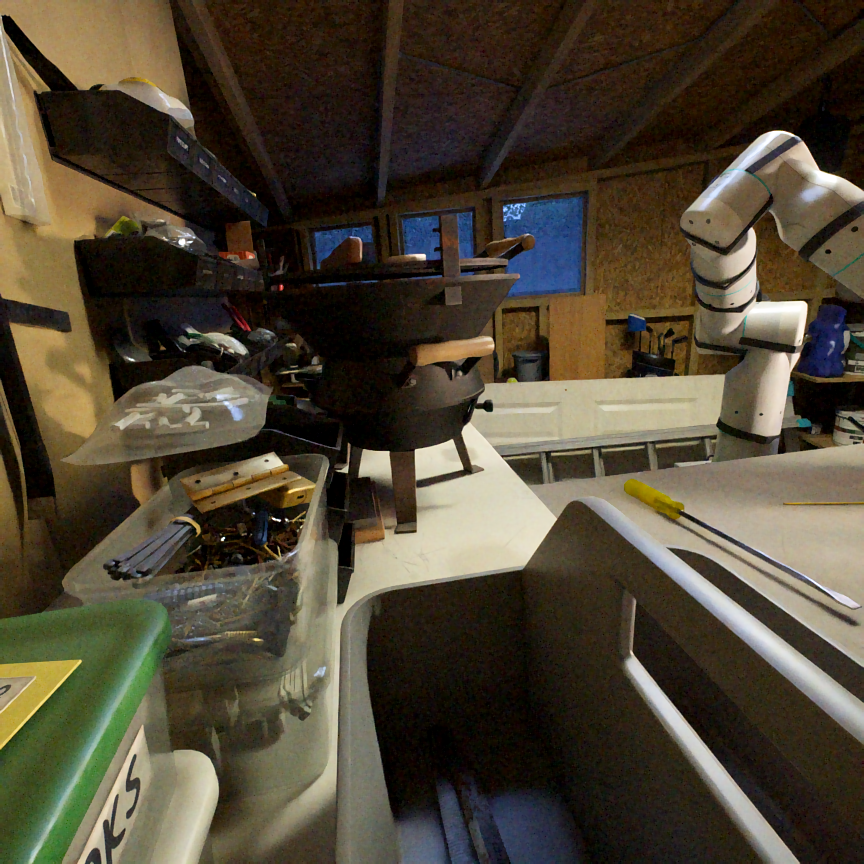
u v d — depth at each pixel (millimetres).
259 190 2744
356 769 202
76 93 594
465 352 531
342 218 2958
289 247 3057
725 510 641
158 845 198
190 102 1877
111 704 157
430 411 599
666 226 2744
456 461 854
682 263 2789
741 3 1591
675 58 1900
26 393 480
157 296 885
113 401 695
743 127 2342
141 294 789
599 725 221
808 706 108
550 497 720
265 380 3476
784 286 2739
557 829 265
